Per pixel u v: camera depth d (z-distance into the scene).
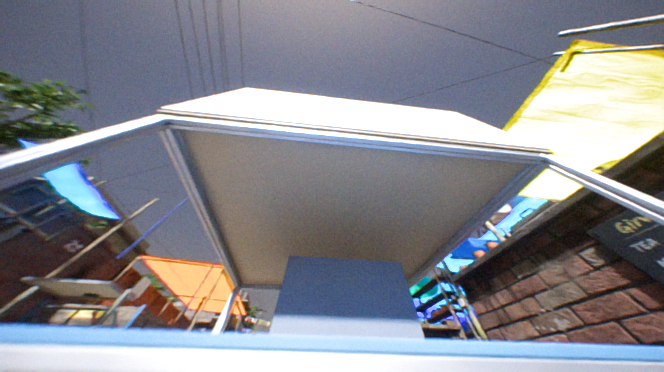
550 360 0.165
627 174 0.739
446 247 1.142
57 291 1.972
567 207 0.871
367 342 0.161
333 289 0.550
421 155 0.730
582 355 0.170
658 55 1.661
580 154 2.170
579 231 0.840
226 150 0.721
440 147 0.664
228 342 0.152
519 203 3.213
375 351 0.157
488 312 1.165
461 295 2.448
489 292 1.178
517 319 1.006
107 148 0.454
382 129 0.713
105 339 0.145
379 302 0.533
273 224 1.027
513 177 0.799
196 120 0.612
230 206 0.933
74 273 3.134
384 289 0.566
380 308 0.520
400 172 0.786
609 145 2.072
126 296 1.937
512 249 1.099
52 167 0.367
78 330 0.148
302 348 0.153
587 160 2.224
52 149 0.369
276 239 1.124
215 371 0.137
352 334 0.462
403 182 0.822
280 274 1.442
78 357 0.136
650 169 0.693
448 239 1.112
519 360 0.162
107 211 2.777
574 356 0.169
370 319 0.494
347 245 1.163
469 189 0.847
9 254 2.400
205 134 0.678
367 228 1.045
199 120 0.615
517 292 1.029
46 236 2.587
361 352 0.155
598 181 0.552
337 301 0.523
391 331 0.476
